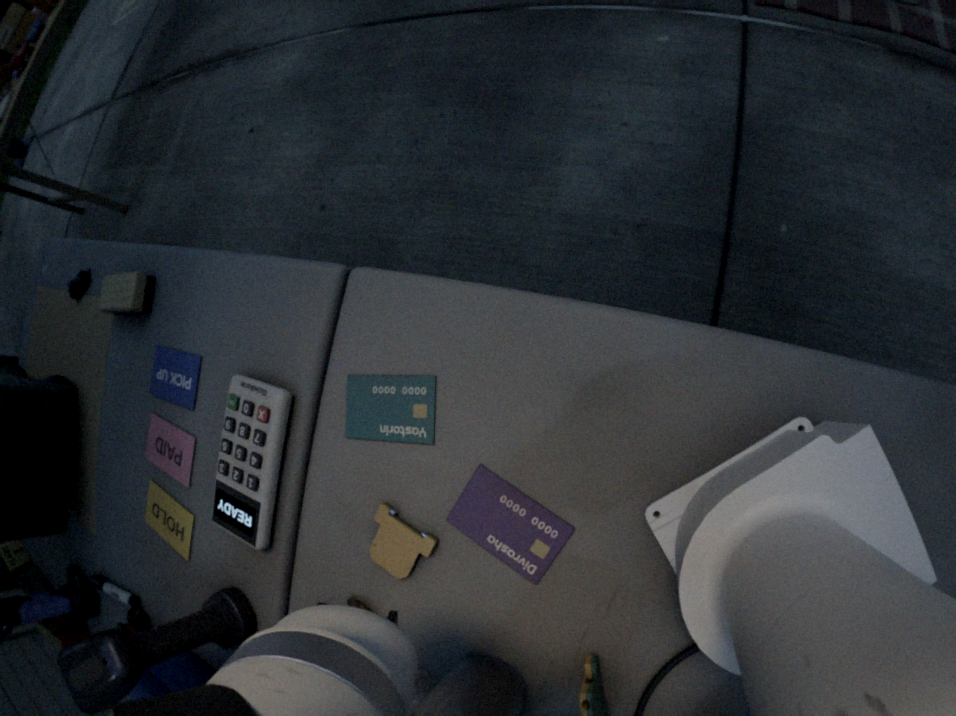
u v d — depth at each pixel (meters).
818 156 0.911
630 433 0.320
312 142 1.400
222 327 0.458
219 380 0.455
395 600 0.371
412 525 0.369
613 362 0.327
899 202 0.840
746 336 0.302
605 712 0.299
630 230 1.054
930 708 0.053
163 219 1.666
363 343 0.395
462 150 1.212
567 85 1.126
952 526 0.236
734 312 0.968
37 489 0.464
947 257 0.795
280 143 1.453
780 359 0.289
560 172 1.118
